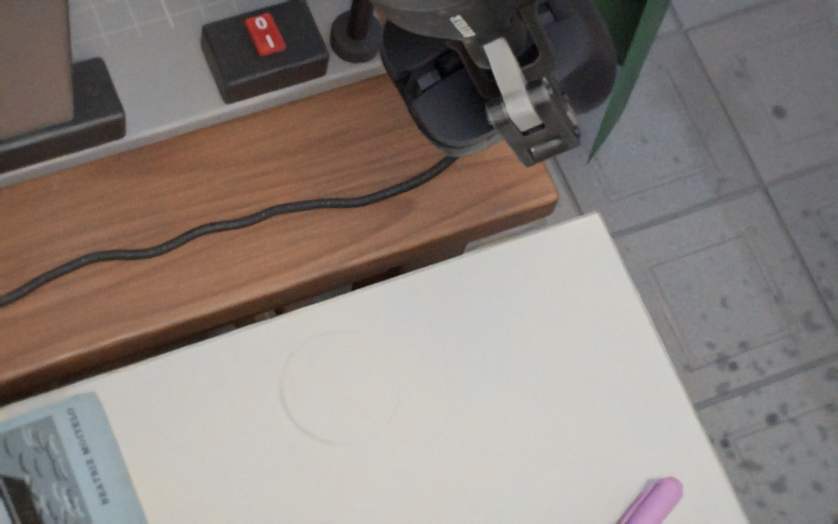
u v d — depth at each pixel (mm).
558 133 767
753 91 2118
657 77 2109
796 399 1976
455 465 1055
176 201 1139
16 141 1086
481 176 1173
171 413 1045
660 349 1099
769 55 2137
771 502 1927
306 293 1148
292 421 1052
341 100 1181
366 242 1145
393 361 1074
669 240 2029
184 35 1161
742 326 2001
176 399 1049
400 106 1184
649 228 2032
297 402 1057
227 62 1128
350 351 1073
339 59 1169
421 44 834
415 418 1062
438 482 1050
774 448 1951
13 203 1125
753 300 2014
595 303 1105
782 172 2080
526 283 1104
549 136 767
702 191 2057
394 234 1149
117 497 1010
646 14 1672
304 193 1152
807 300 2023
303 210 1144
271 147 1162
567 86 832
